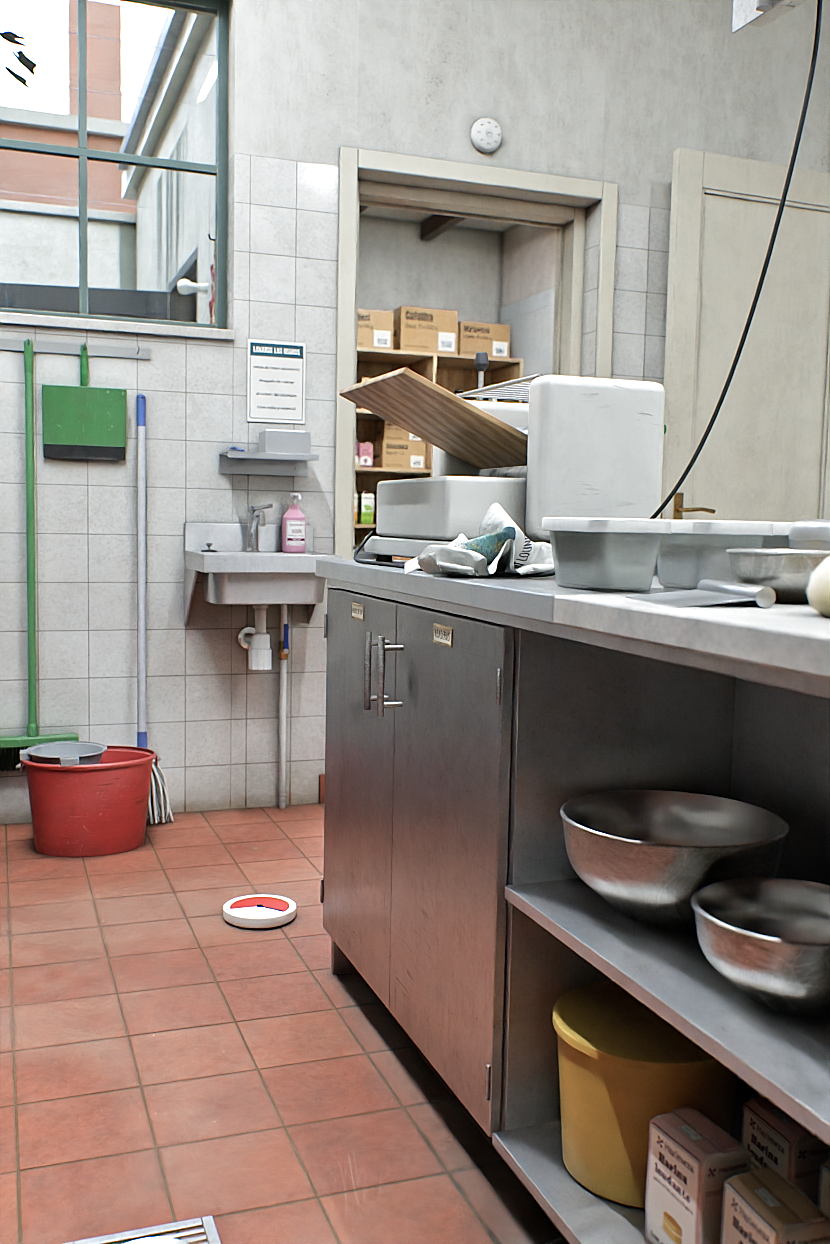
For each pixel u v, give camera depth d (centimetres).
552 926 143.5
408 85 377.0
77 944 257.5
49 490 350.6
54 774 318.7
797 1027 114.2
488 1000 160.6
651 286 414.8
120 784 324.2
